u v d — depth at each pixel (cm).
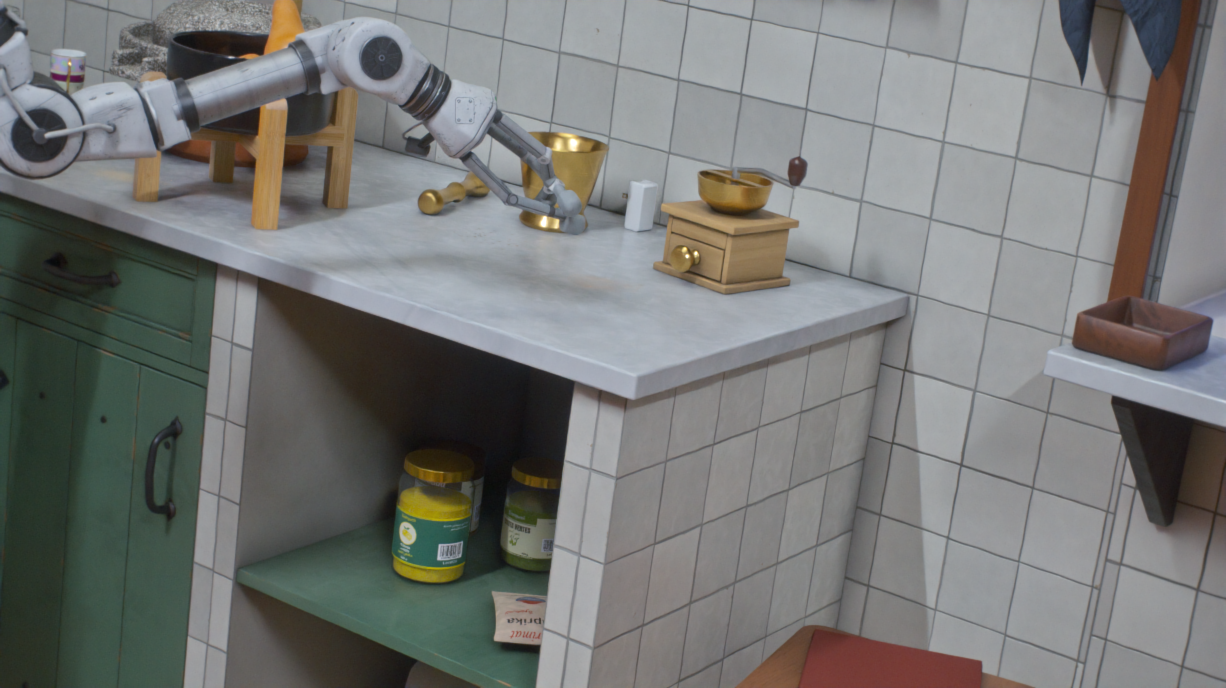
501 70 312.9
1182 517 264.8
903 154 278.6
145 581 283.7
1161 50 245.7
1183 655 267.5
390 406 291.6
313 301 273.1
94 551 288.6
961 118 273.3
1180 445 260.4
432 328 246.1
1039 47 265.9
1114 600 271.5
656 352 240.1
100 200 274.5
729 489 259.9
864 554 291.0
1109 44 260.8
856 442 285.2
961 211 275.2
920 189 278.0
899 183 279.6
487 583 279.7
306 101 272.2
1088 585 273.2
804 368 267.7
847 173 283.6
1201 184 264.5
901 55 276.6
